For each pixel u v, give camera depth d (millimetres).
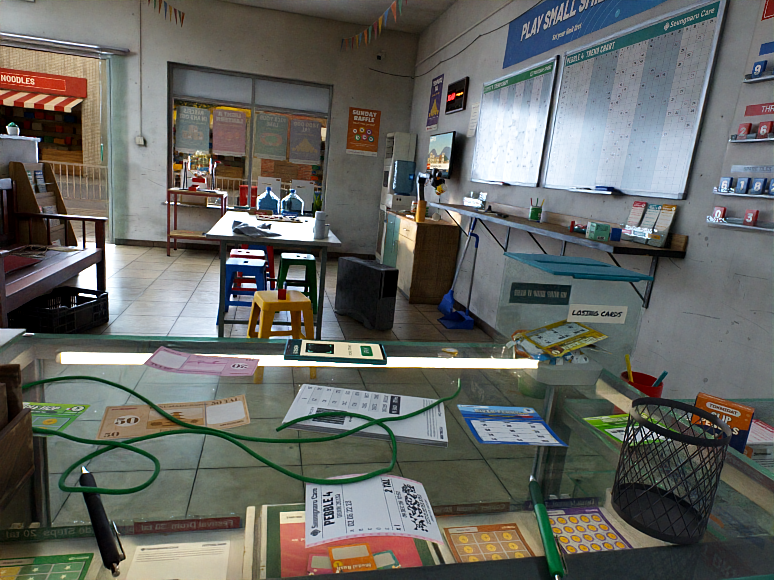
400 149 6302
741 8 1983
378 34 6411
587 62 2923
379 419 550
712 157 2081
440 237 4745
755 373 1855
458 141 4945
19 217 4037
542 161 3382
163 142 6173
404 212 5614
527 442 557
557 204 3188
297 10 6027
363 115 6599
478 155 4407
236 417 548
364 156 6724
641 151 2461
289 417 552
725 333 1984
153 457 460
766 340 1821
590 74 2890
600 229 2293
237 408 566
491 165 4136
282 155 6634
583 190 2801
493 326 3995
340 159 6667
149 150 6161
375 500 421
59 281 3307
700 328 2099
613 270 719
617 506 451
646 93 2446
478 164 4398
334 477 453
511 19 3943
